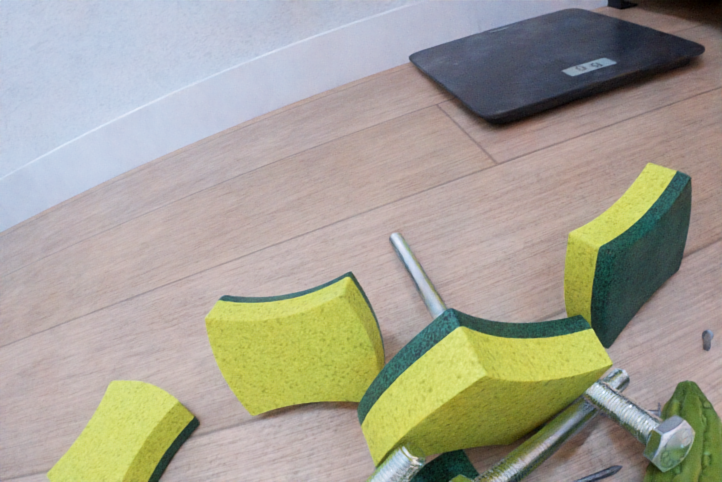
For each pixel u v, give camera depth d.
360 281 0.345
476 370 0.136
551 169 0.384
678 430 0.137
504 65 0.542
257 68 0.697
